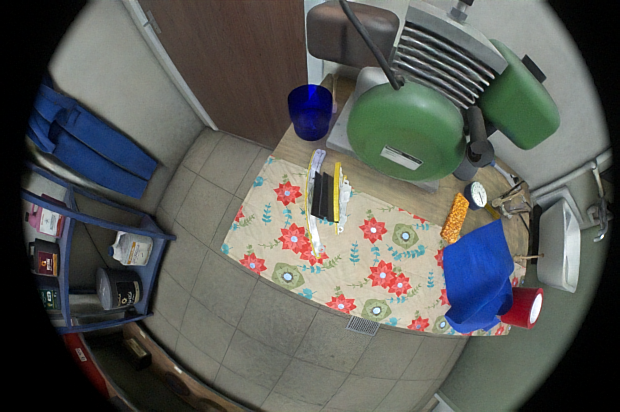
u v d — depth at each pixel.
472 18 0.134
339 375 0.695
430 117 0.154
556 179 0.218
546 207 0.308
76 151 0.270
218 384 0.608
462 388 0.376
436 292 0.263
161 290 0.839
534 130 0.095
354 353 0.755
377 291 0.272
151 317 0.743
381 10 0.143
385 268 0.286
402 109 0.166
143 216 0.892
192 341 0.729
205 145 1.219
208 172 1.140
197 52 0.503
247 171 1.138
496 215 0.290
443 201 0.326
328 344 0.783
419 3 0.107
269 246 0.301
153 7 0.226
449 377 0.558
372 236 0.305
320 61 0.421
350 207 0.323
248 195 0.331
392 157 0.237
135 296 0.626
